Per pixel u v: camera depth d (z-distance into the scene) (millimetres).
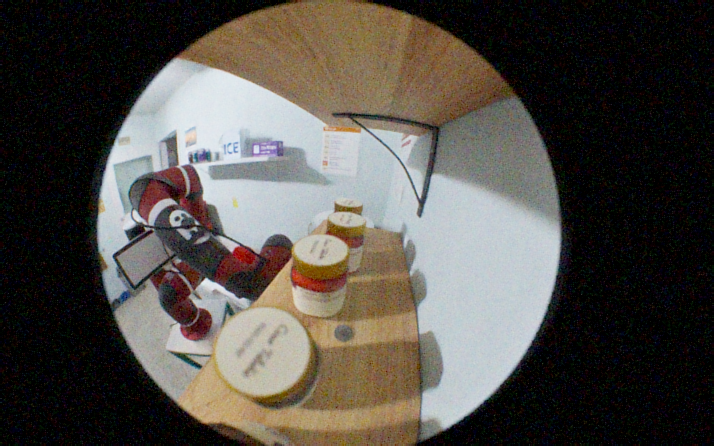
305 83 116
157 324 887
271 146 737
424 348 132
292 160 882
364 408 83
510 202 63
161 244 370
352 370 122
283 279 243
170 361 637
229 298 737
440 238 178
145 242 299
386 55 59
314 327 171
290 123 775
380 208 866
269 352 65
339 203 314
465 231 122
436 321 133
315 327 171
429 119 166
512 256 57
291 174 926
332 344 151
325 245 170
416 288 222
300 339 76
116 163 637
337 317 187
